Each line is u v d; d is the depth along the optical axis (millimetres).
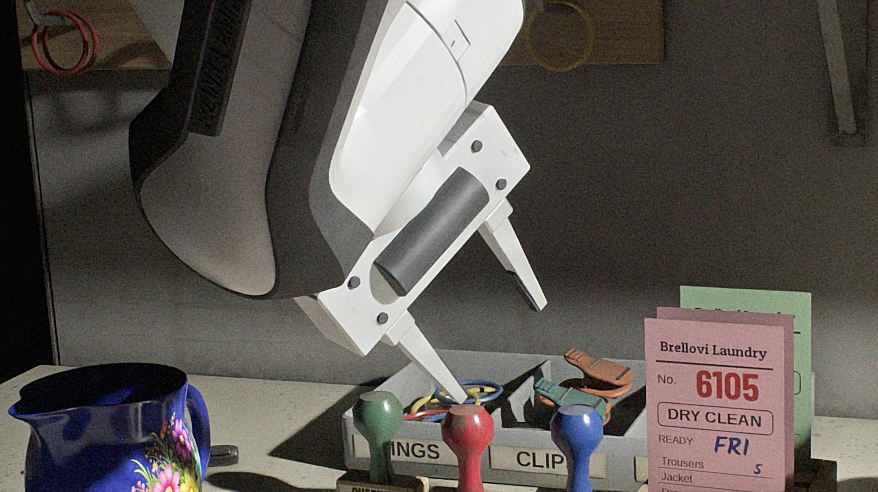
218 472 1098
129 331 1352
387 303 772
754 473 838
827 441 1099
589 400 1067
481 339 1238
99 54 1275
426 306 1248
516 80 1178
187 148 551
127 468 863
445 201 769
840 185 1113
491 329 1233
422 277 782
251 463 1113
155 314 1339
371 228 600
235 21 480
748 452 837
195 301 1322
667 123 1146
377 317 770
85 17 1238
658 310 864
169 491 878
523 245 1207
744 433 835
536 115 1179
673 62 1134
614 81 1152
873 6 1077
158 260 1325
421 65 592
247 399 1259
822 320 1140
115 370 943
